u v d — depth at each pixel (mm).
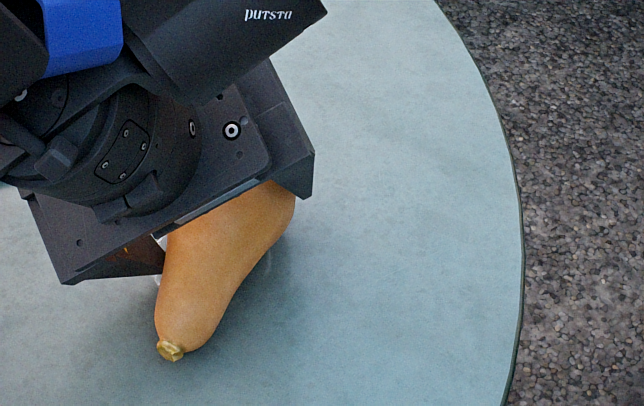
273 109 442
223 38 333
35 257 558
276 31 341
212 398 502
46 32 300
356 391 505
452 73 655
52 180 329
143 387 506
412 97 640
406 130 622
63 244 438
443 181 595
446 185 593
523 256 560
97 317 533
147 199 389
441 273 552
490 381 508
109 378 509
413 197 587
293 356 518
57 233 439
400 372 512
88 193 369
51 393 503
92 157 343
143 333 527
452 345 522
